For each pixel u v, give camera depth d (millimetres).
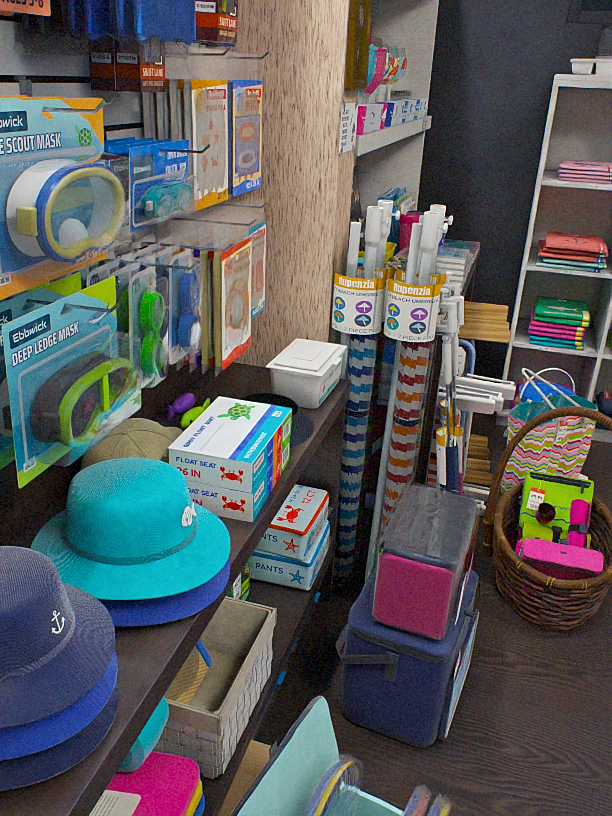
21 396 850
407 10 2737
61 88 1091
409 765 1598
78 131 869
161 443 1244
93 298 959
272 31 1580
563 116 2972
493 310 2931
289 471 1372
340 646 1671
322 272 1768
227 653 1593
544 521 2106
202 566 1009
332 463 1887
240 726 1391
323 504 1860
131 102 1284
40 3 858
